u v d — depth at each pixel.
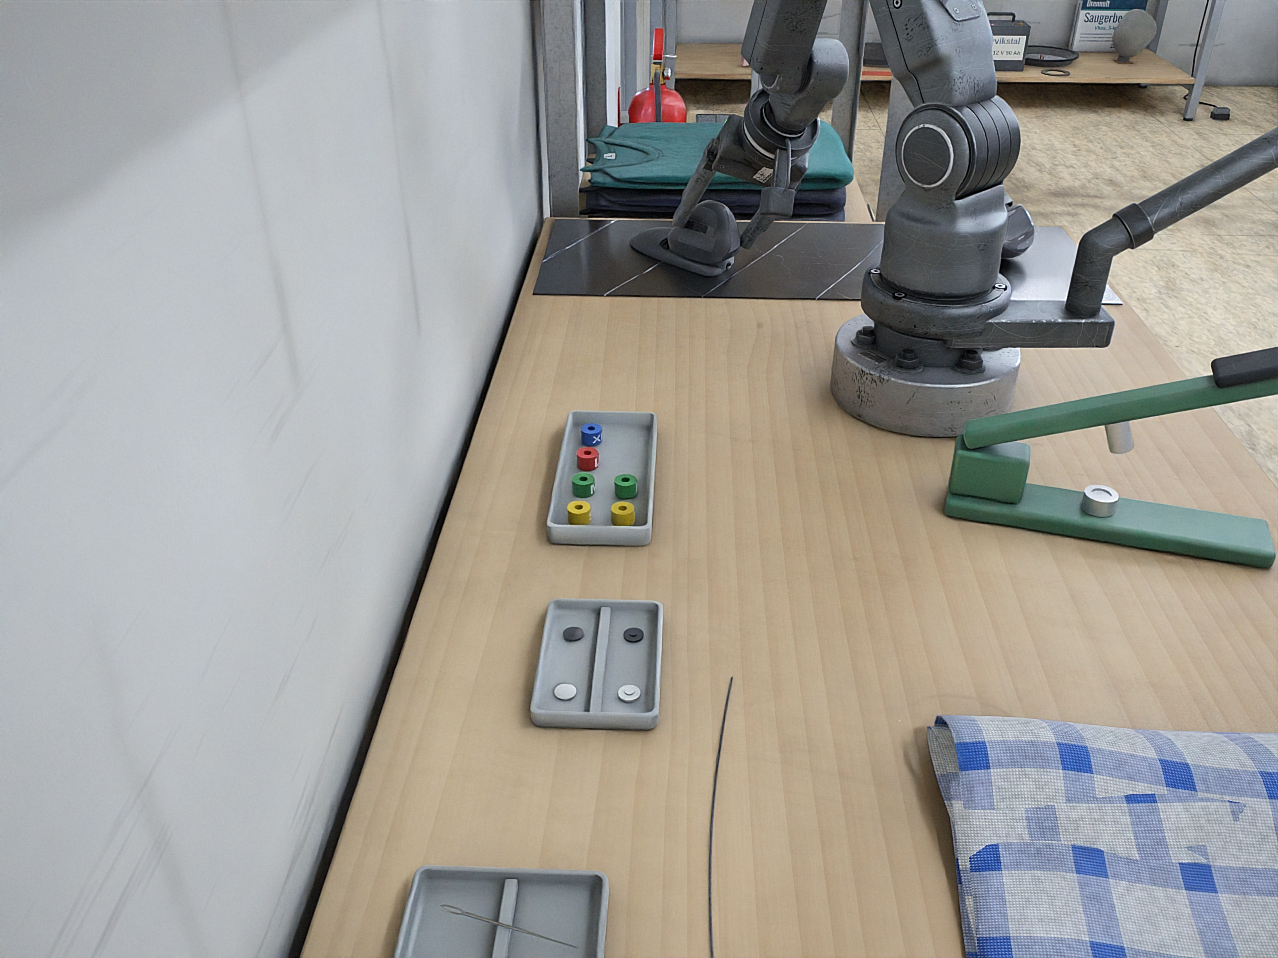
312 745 0.538
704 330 1.040
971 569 0.732
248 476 0.451
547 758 0.592
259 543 0.464
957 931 0.504
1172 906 0.509
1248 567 0.734
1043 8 5.348
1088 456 0.852
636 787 0.575
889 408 0.872
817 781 0.579
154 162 0.365
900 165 0.828
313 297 0.525
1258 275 3.455
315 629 0.539
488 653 0.662
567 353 0.999
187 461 0.395
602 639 0.659
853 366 0.883
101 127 0.332
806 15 0.884
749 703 0.627
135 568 0.359
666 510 0.789
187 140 0.389
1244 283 3.401
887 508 0.792
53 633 0.312
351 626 0.599
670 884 0.525
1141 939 0.494
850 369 0.888
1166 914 0.505
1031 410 0.750
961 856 0.528
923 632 0.678
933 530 0.769
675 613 0.693
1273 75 5.470
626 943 0.499
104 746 0.342
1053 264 1.173
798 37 0.896
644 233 1.218
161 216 0.371
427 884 0.521
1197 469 0.836
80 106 0.320
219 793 0.429
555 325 1.049
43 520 0.306
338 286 0.563
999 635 0.676
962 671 0.649
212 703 0.421
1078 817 0.540
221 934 0.434
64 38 0.311
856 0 1.651
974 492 0.774
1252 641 0.672
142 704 0.365
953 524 0.775
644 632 0.673
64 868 0.321
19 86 0.291
